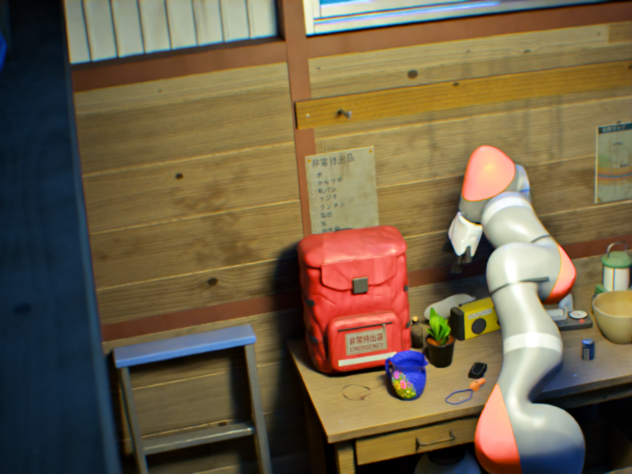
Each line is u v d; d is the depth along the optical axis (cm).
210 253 349.5
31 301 109.2
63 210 129.3
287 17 323.2
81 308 107.3
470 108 352.0
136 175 331.9
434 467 365.2
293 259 358.3
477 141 357.9
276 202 348.8
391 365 351.7
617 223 385.6
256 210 347.5
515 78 349.2
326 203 352.3
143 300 350.1
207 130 331.9
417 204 361.7
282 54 327.8
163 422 371.0
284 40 327.1
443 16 336.4
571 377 340.4
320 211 352.9
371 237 336.3
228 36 330.5
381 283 335.8
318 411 330.9
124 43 323.1
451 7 337.5
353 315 337.8
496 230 286.3
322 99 335.4
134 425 353.4
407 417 326.0
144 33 322.3
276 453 388.6
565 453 255.3
